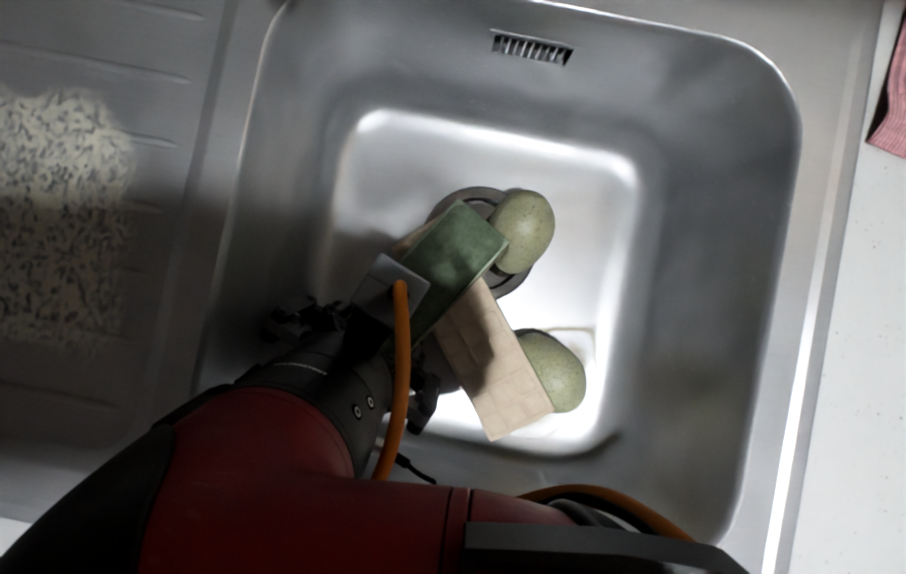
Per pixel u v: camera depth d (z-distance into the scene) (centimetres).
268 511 12.8
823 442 28.8
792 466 28.5
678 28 29.6
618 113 41.1
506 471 41.7
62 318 29.4
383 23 34.5
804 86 29.4
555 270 46.2
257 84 29.5
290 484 14.1
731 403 30.5
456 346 42.7
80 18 30.3
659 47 31.3
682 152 41.0
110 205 29.8
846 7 29.6
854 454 28.8
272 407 19.4
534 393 39.9
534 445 45.3
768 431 28.7
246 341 34.9
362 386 25.8
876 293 29.2
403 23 34.1
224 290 30.0
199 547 11.8
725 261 33.8
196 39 30.2
